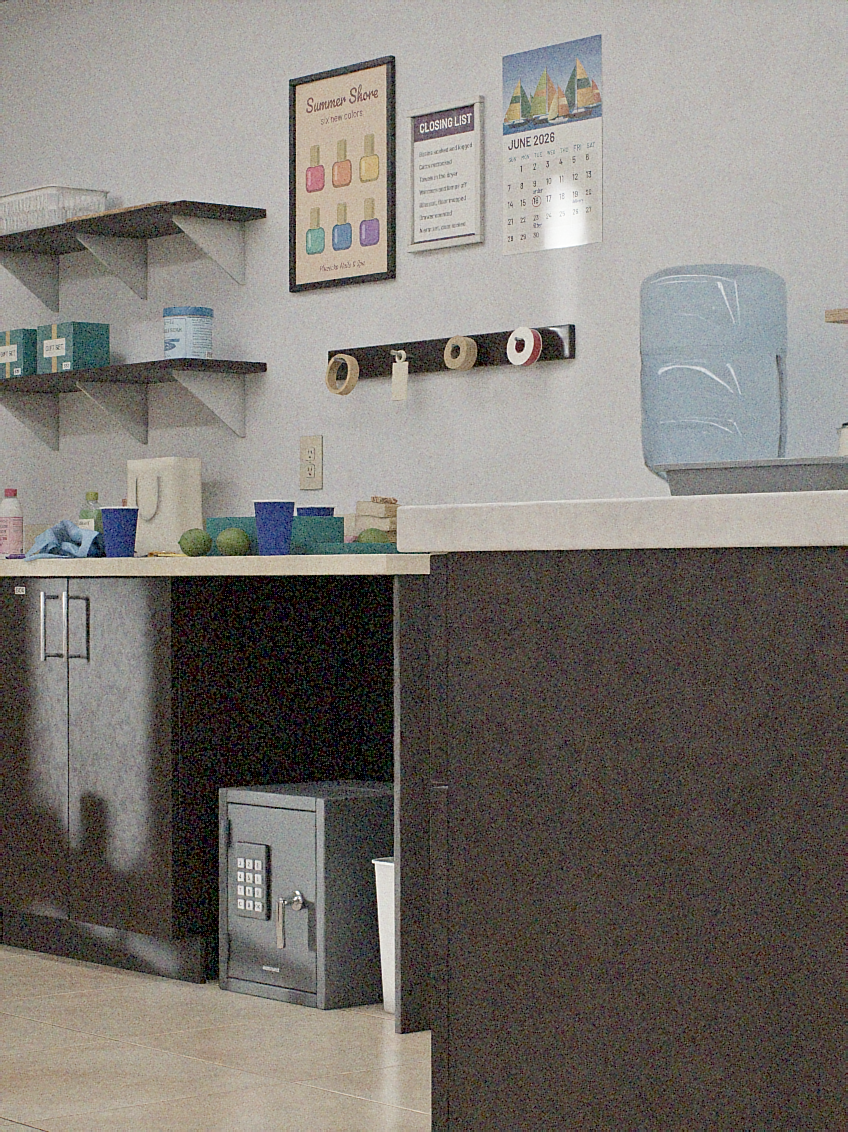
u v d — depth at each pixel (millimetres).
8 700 6049
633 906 1566
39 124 6974
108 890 5730
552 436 5447
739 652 1501
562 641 1614
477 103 5603
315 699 5792
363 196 5915
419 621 5005
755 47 5013
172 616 5553
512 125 5539
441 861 1703
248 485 6255
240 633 5664
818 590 1456
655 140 5218
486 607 1668
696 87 5132
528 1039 1637
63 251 6814
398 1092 4406
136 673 5648
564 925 1612
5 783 6059
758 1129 1489
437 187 5719
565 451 5417
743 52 5037
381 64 5854
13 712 6032
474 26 5635
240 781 5661
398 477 5828
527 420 5505
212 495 6367
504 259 5561
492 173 5590
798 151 4930
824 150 4881
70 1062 4684
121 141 6674
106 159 6726
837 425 4857
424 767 5011
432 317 5740
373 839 5328
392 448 5844
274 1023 5097
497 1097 1659
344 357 5877
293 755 5752
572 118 5399
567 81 5410
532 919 1634
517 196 5527
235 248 6248
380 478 5876
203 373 6187
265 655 5706
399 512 1718
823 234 4883
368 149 5901
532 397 5494
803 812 1464
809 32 4909
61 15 6893
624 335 5285
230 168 6314
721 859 1512
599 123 5338
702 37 5120
